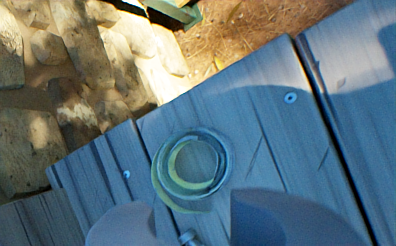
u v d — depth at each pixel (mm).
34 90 524
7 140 431
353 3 200
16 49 493
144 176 319
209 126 271
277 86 235
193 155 285
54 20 620
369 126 209
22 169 436
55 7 615
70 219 377
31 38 548
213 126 269
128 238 119
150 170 314
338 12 205
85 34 639
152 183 301
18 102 492
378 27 195
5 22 492
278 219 107
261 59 237
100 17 716
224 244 287
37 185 451
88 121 565
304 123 231
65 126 536
